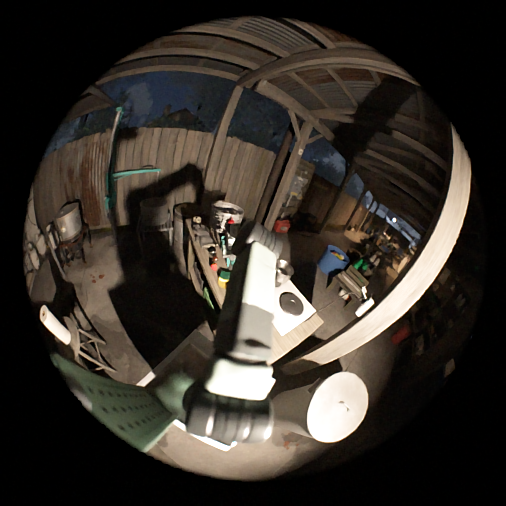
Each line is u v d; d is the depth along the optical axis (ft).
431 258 0.891
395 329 5.985
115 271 4.130
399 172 7.367
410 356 3.348
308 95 4.510
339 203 18.354
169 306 4.242
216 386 0.401
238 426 0.257
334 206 13.070
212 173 7.028
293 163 7.319
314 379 3.376
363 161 10.135
